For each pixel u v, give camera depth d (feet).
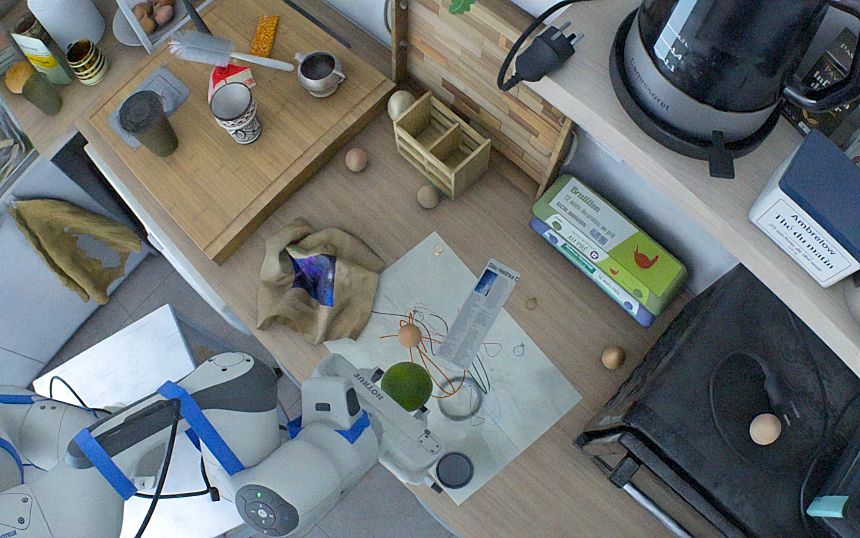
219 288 3.989
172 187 4.038
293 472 2.062
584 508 3.514
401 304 3.934
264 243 4.079
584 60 2.045
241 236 3.998
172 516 3.580
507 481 3.582
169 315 4.000
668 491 2.657
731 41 1.475
